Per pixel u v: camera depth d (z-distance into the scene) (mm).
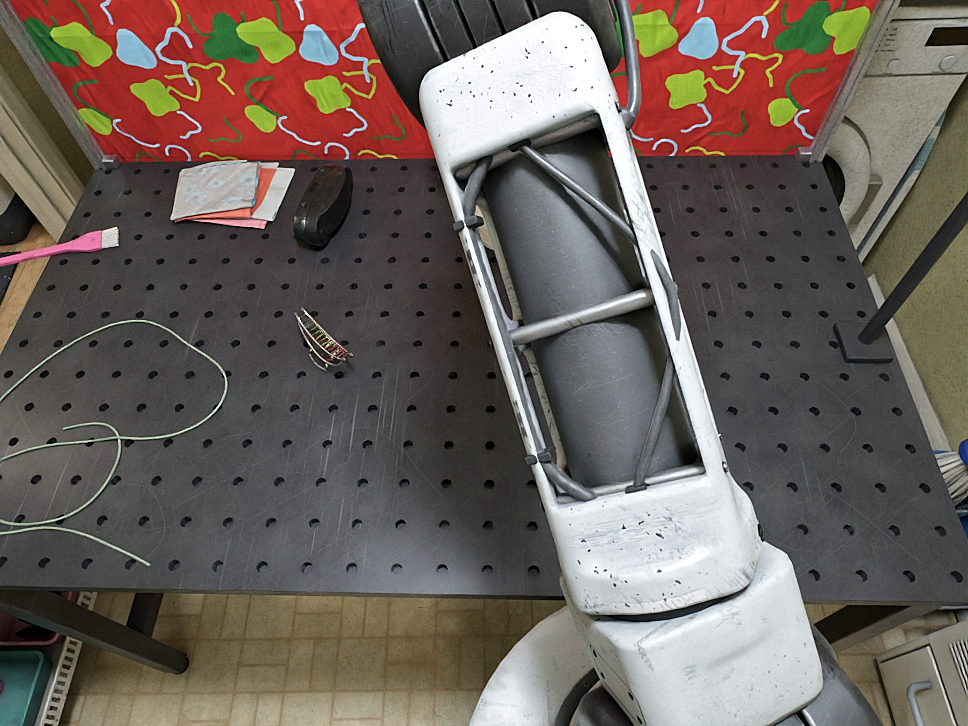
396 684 1325
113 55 962
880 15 866
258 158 1114
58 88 1002
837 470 776
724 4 879
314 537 753
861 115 1250
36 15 914
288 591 721
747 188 1053
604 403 293
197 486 792
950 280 1434
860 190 1345
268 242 1011
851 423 809
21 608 887
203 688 1332
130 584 730
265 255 996
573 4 266
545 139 283
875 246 1712
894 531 744
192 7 900
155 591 736
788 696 295
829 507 752
